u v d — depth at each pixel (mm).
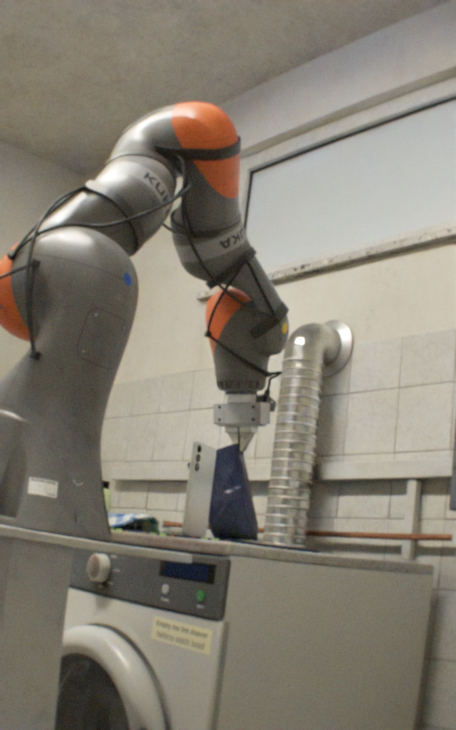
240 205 2520
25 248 1086
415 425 1740
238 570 1178
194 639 1172
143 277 2763
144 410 2535
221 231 1414
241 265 1436
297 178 2384
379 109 2152
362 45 2216
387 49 2129
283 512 1781
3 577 967
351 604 1347
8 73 2592
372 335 1914
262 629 1197
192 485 1321
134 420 2563
